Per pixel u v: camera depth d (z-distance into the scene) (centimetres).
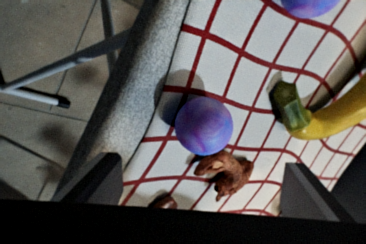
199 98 18.6
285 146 29.3
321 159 34.6
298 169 11.8
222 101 21.8
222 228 6.1
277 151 29.0
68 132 115.8
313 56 24.6
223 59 19.9
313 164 34.2
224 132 17.8
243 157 26.6
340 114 26.5
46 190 123.5
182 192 24.6
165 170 22.2
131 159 20.0
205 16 17.5
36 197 122.7
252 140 26.0
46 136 112.1
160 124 19.8
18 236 5.8
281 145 28.8
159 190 22.9
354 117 26.5
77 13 97.1
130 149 19.7
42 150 114.0
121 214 6.4
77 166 19.4
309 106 28.0
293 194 11.4
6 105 99.9
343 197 211.3
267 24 20.4
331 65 26.5
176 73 18.4
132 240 5.7
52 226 6.1
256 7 19.2
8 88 90.0
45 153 115.2
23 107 103.1
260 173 29.4
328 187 39.4
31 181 118.1
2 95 97.8
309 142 31.3
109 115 18.2
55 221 6.2
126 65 17.7
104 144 18.7
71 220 6.2
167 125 20.1
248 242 5.7
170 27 16.9
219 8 17.8
